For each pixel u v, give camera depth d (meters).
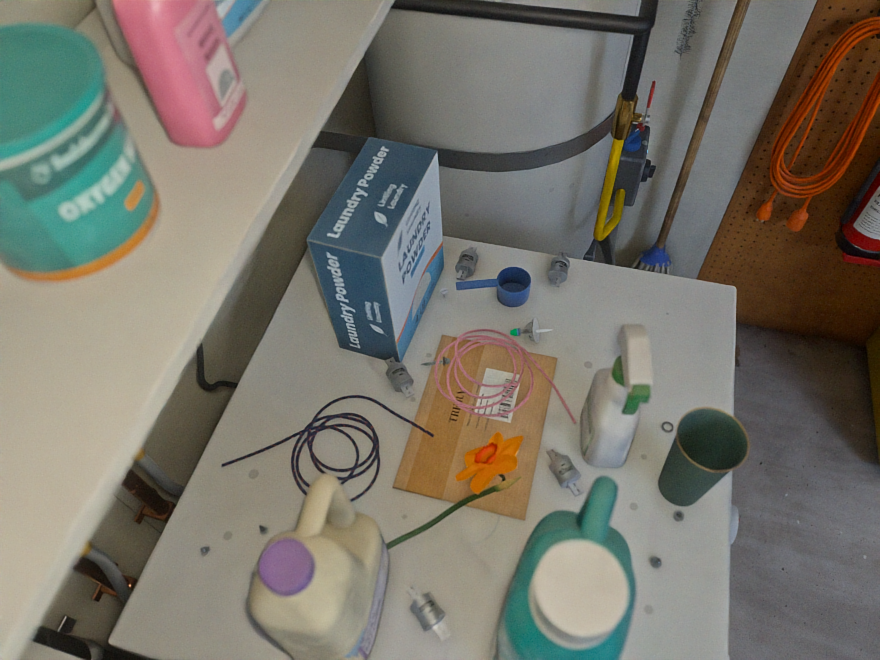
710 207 1.771
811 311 1.985
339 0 0.687
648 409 0.879
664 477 0.781
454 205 1.207
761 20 1.352
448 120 1.055
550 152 1.099
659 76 1.509
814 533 1.727
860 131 1.413
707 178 1.699
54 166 0.404
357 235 0.767
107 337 0.450
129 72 0.628
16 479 0.393
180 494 0.864
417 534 0.779
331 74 0.613
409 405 0.897
